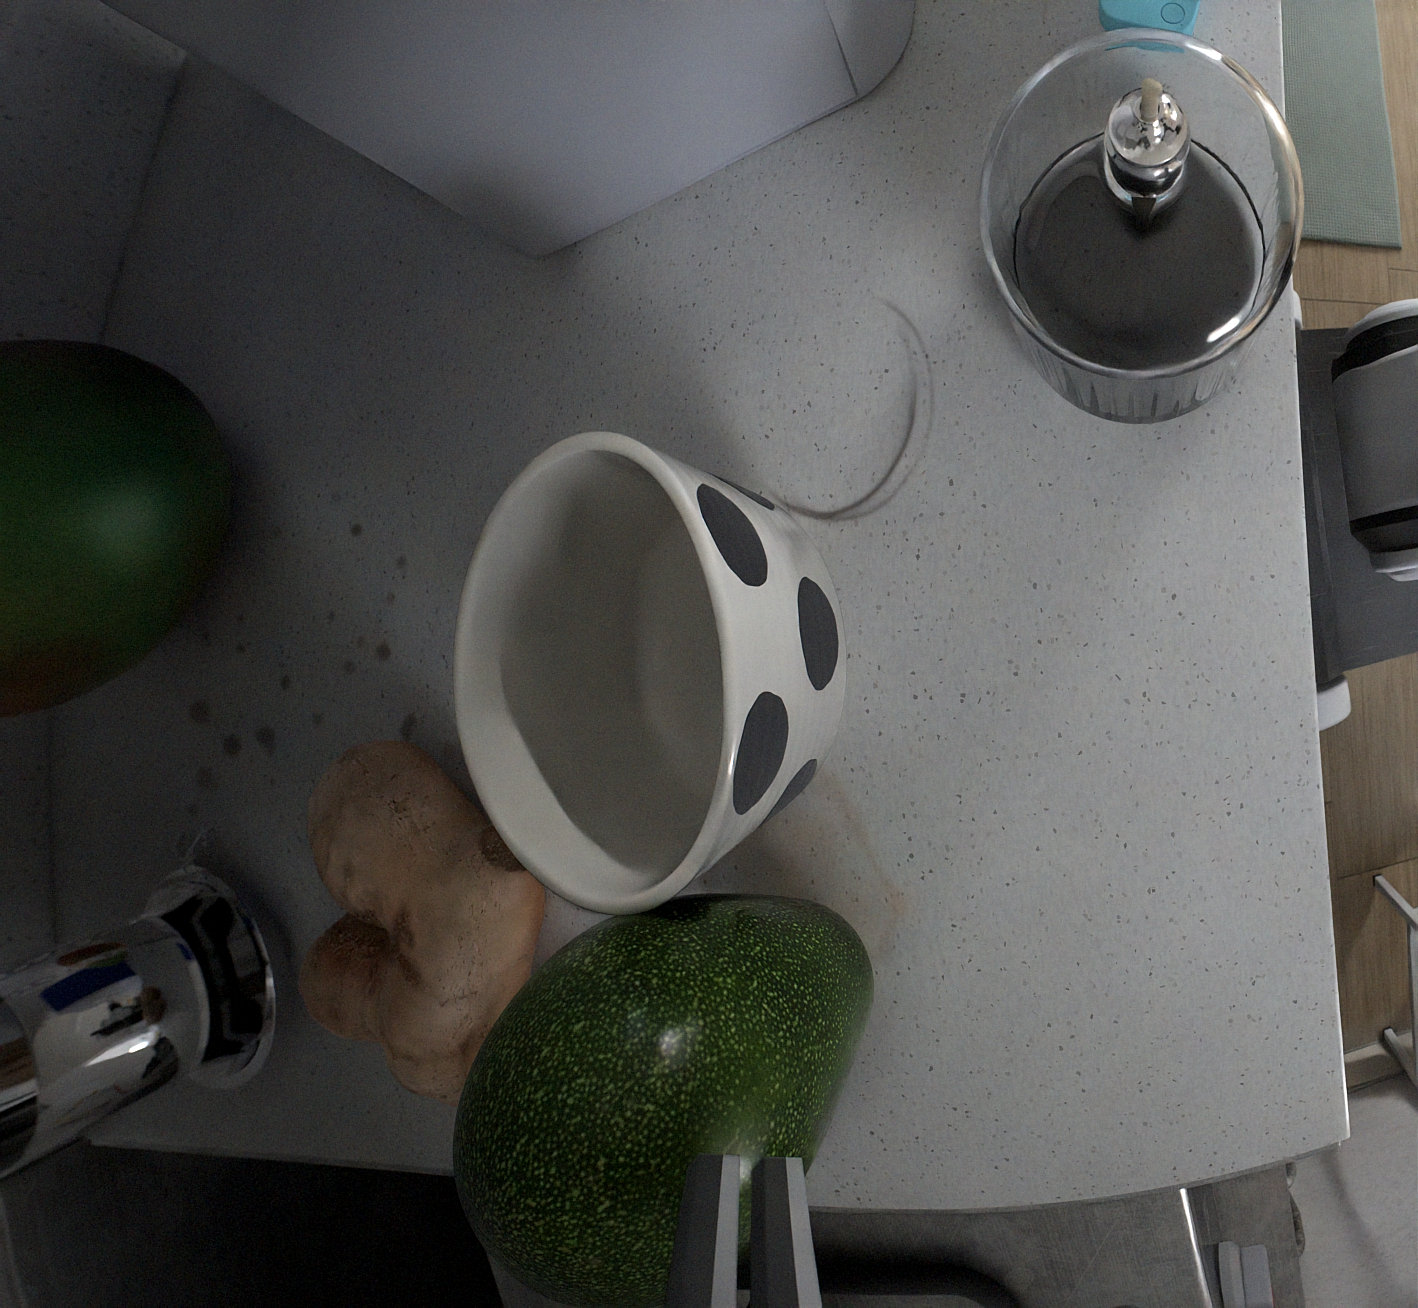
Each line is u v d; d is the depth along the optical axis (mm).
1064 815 169
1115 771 176
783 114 143
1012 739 167
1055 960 162
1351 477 517
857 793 147
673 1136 50
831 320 157
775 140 149
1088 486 182
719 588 88
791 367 151
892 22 149
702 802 115
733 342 143
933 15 174
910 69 170
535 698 77
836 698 139
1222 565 194
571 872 67
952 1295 149
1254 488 200
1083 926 167
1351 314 1180
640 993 59
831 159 159
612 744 98
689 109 114
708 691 126
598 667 99
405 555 82
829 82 146
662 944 69
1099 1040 163
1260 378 205
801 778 124
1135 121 122
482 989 66
